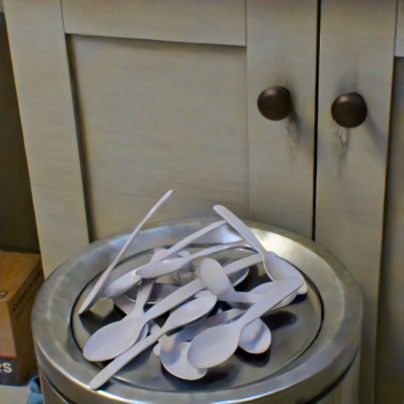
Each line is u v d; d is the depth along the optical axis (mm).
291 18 827
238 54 871
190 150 942
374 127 847
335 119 824
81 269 856
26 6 923
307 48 834
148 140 955
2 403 1416
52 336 754
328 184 893
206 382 718
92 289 845
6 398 1426
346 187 887
